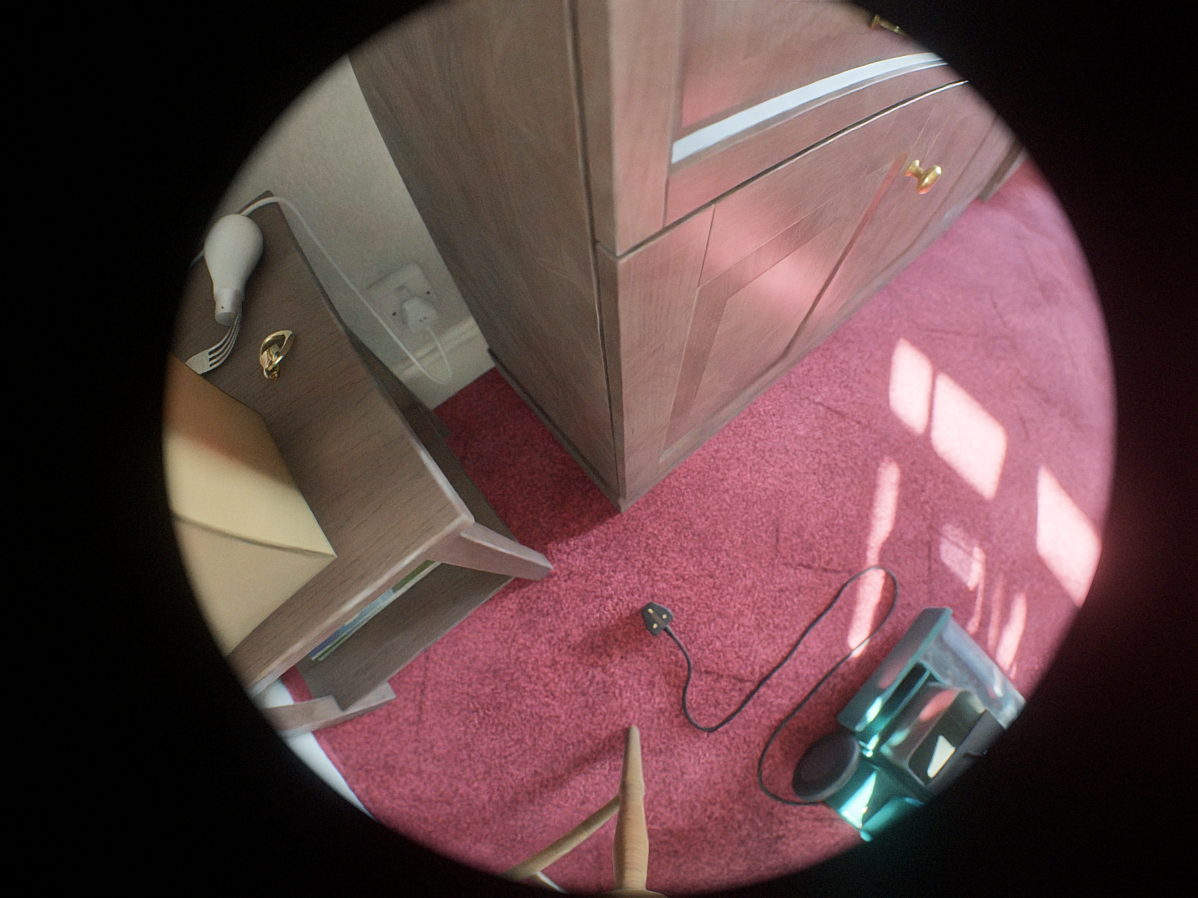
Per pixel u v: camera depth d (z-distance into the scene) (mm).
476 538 373
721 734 646
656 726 651
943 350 961
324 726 480
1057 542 775
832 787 512
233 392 271
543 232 242
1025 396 918
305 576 218
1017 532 785
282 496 220
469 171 272
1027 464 847
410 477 251
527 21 127
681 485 816
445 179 330
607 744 638
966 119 448
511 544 523
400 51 225
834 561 763
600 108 136
